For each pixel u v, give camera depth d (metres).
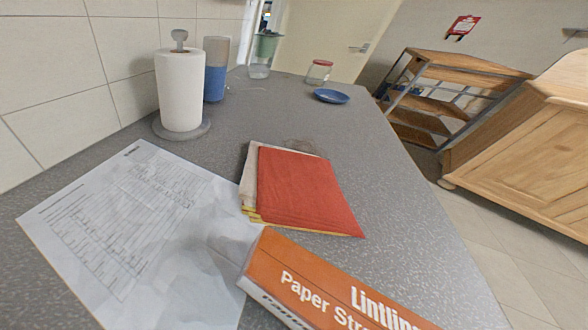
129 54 0.364
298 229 0.235
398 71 2.538
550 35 1.753
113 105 0.374
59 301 0.162
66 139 0.312
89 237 0.213
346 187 0.302
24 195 0.256
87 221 0.230
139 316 0.157
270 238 0.172
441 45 2.202
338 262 0.204
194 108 0.380
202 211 0.252
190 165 0.329
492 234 0.904
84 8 0.266
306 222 0.236
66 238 0.210
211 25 0.599
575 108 0.732
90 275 0.181
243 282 0.164
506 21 1.860
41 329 0.145
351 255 0.211
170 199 0.266
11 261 0.186
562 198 0.810
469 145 1.156
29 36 0.224
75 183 0.280
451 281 0.188
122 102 0.392
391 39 2.411
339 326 0.120
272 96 0.642
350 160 0.363
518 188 0.916
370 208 0.268
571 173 0.777
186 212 0.249
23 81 0.235
